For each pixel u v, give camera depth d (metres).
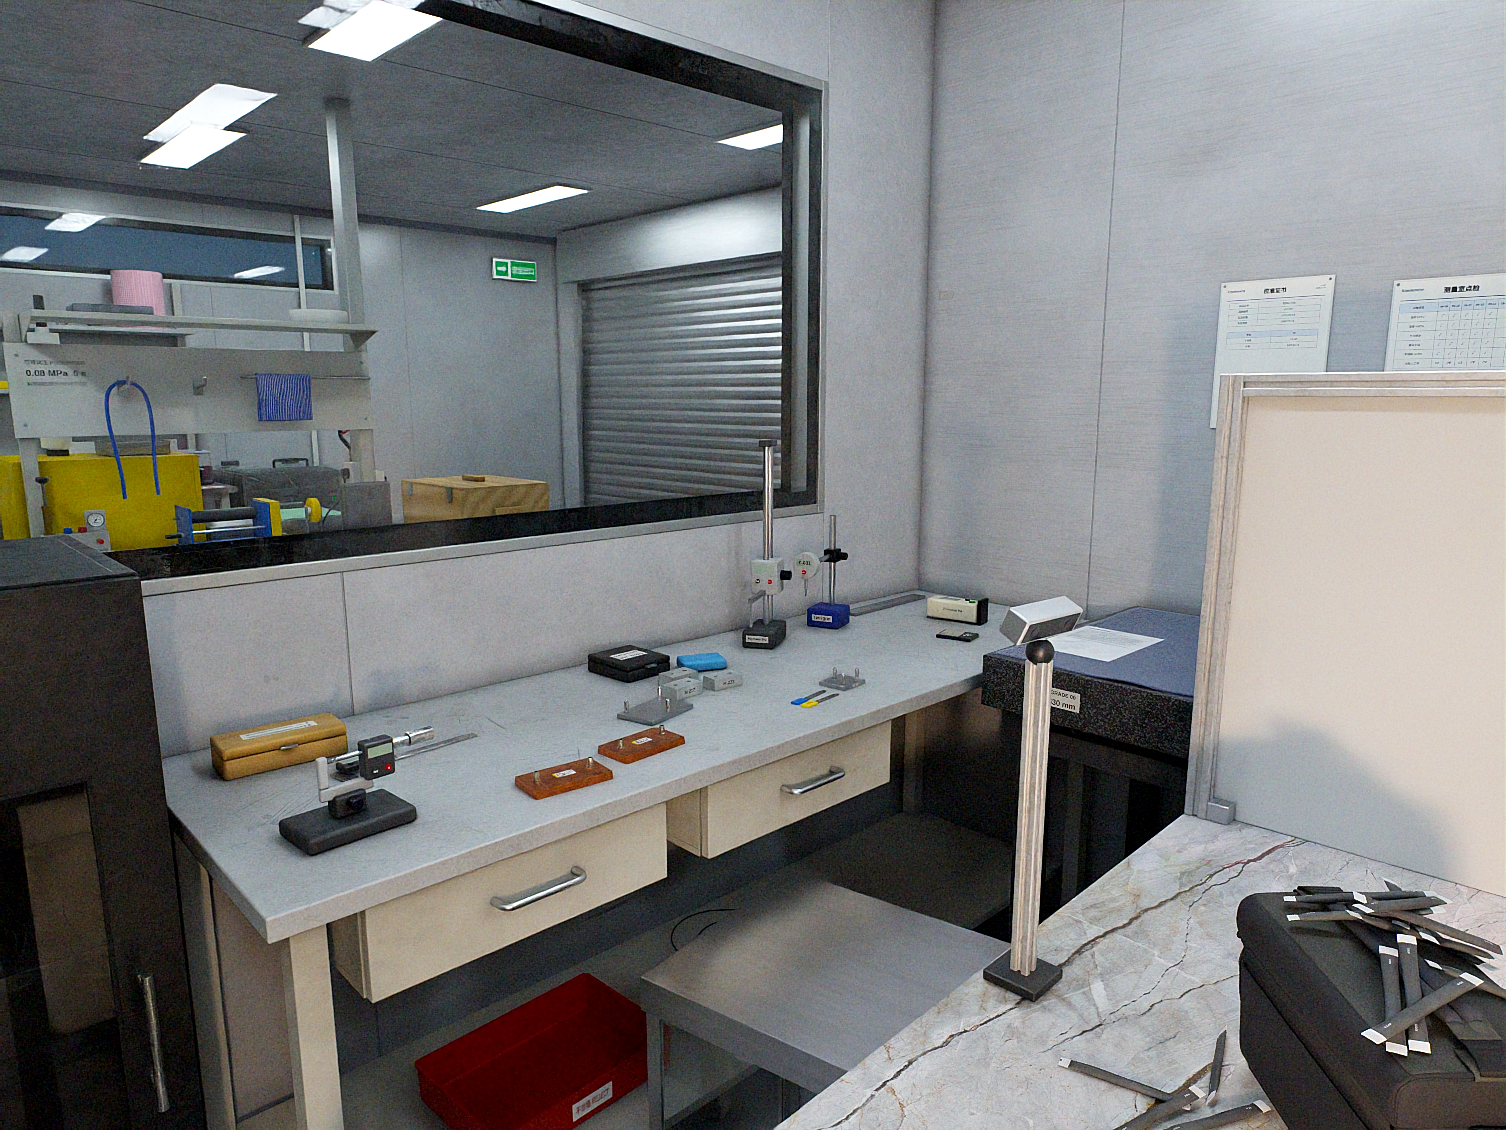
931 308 2.616
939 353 2.616
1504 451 1.132
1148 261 2.185
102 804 1.068
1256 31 1.972
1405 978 0.705
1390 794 1.260
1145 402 2.230
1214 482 1.333
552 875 1.301
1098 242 2.262
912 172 2.514
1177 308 2.152
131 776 1.084
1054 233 2.337
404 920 1.160
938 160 2.543
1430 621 1.205
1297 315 1.978
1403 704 1.236
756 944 1.415
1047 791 1.899
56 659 1.022
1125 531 2.303
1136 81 2.155
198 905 1.479
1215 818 1.393
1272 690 1.344
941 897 2.313
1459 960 0.760
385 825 1.231
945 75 2.497
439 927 1.194
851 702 1.747
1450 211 1.780
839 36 2.272
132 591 1.061
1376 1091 0.654
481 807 1.306
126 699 1.071
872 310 2.476
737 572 2.269
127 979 1.107
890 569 2.665
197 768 1.441
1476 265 1.763
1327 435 1.257
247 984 1.617
